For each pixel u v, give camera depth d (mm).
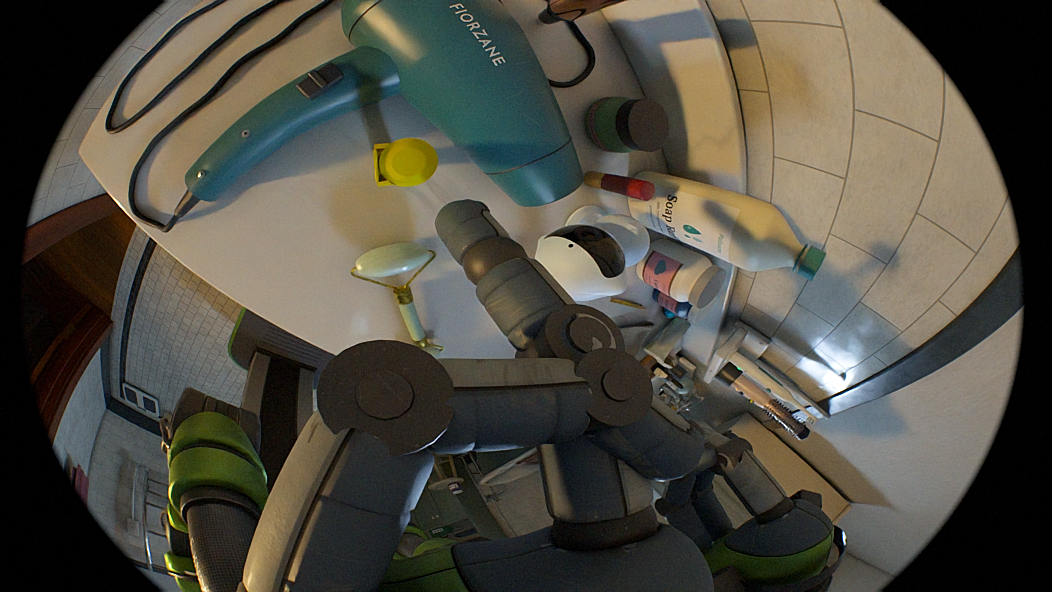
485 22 67
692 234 231
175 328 600
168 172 66
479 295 69
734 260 206
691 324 570
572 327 57
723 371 485
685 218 224
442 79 90
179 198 84
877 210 92
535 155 136
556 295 63
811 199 156
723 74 115
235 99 70
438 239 216
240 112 79
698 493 114
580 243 188
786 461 458
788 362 348
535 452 1637
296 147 120
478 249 70
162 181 66
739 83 123
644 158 256
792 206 184
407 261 188
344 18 50
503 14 68
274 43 55
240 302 154
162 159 57
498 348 335
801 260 150
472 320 288
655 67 156
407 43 69
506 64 89
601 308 387
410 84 93
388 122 141
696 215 211
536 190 160
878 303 131
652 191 194
